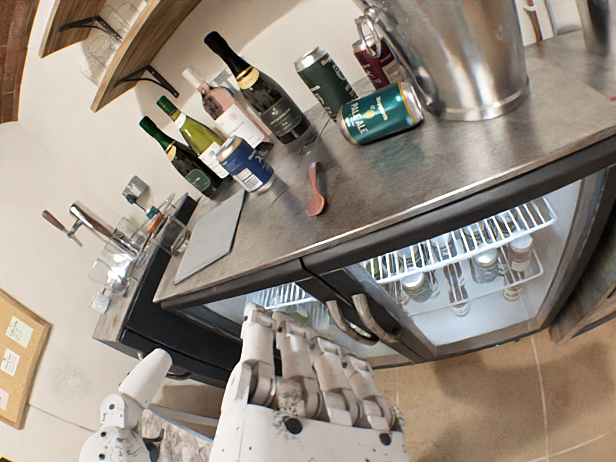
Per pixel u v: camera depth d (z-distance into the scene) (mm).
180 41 546
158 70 612
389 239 270
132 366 970
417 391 804
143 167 929
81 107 681
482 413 594
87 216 751
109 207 1150
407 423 739
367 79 541
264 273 363
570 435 316
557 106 168
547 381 499
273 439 54
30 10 274
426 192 235
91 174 968
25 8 244
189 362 700
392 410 92
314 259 319
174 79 642
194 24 509
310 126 551
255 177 446
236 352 872
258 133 585
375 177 299
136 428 61
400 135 319
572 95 157
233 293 416
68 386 644
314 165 375
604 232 222
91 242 1008
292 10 488
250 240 395
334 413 75
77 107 678
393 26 197
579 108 145
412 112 277
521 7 335
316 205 332
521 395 539
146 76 624
